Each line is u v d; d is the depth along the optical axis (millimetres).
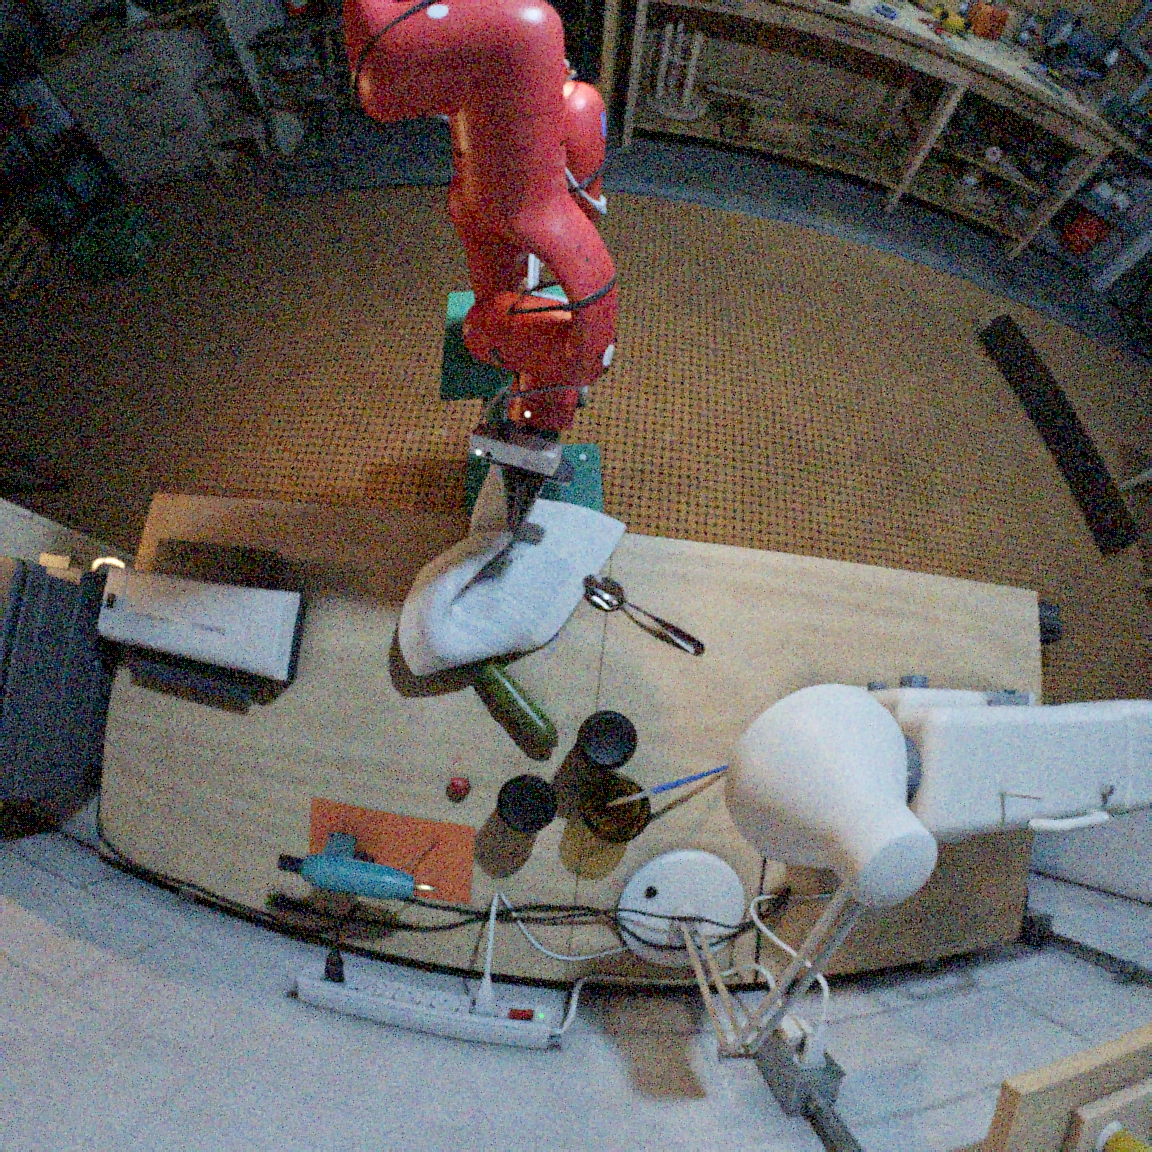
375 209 1807
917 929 592
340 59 2245
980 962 585
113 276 1739
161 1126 211
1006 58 1106
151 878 617
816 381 1647
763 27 1530
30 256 1832
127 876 590
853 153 1804
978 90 1205
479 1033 453
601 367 449
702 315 1692
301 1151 239
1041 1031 372
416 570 699
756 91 1873
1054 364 1779
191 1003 374
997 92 1179
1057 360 1789
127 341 1645
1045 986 466
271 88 1590
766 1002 291
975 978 539
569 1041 475
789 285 1755
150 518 705
